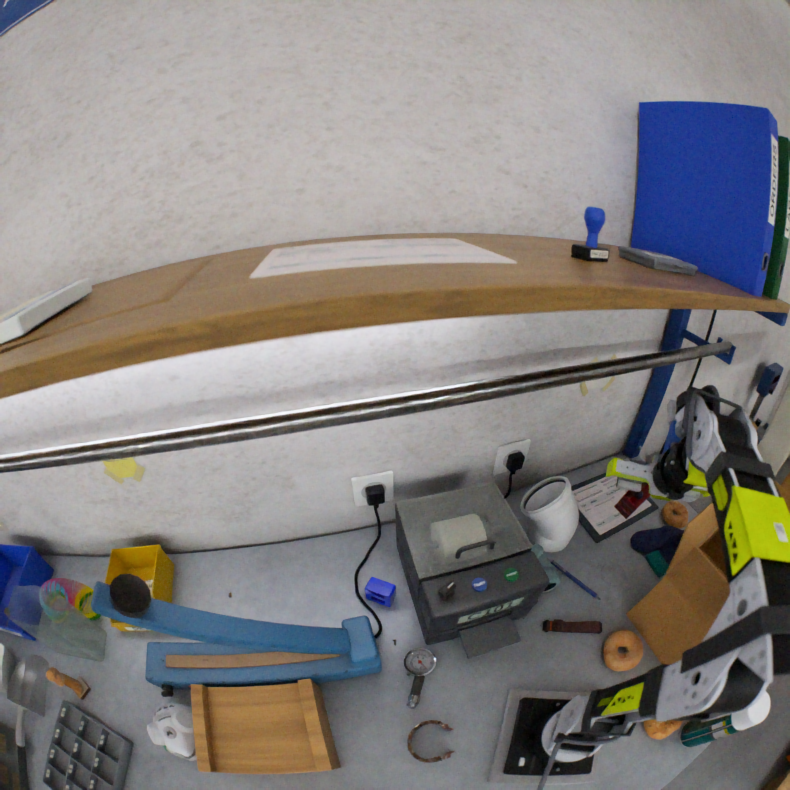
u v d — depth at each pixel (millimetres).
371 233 450
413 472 709
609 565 610
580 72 359
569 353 662
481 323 571
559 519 617
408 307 191
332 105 341
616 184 488
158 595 500
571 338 643
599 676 407
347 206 421
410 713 400
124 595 264
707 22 239
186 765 257
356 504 698
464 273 225
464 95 366
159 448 313
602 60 345
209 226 382
